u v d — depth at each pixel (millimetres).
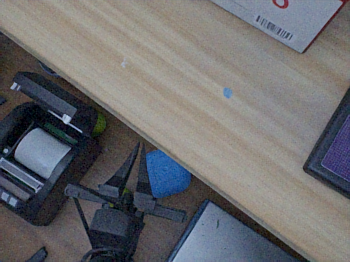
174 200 781
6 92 822
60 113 594
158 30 254
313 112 244
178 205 779
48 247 752
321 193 232
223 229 703
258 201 230
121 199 522
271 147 238
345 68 252
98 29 252
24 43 250
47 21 252
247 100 245
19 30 250
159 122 239
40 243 753
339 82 249
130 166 526
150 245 759
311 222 228
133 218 434
